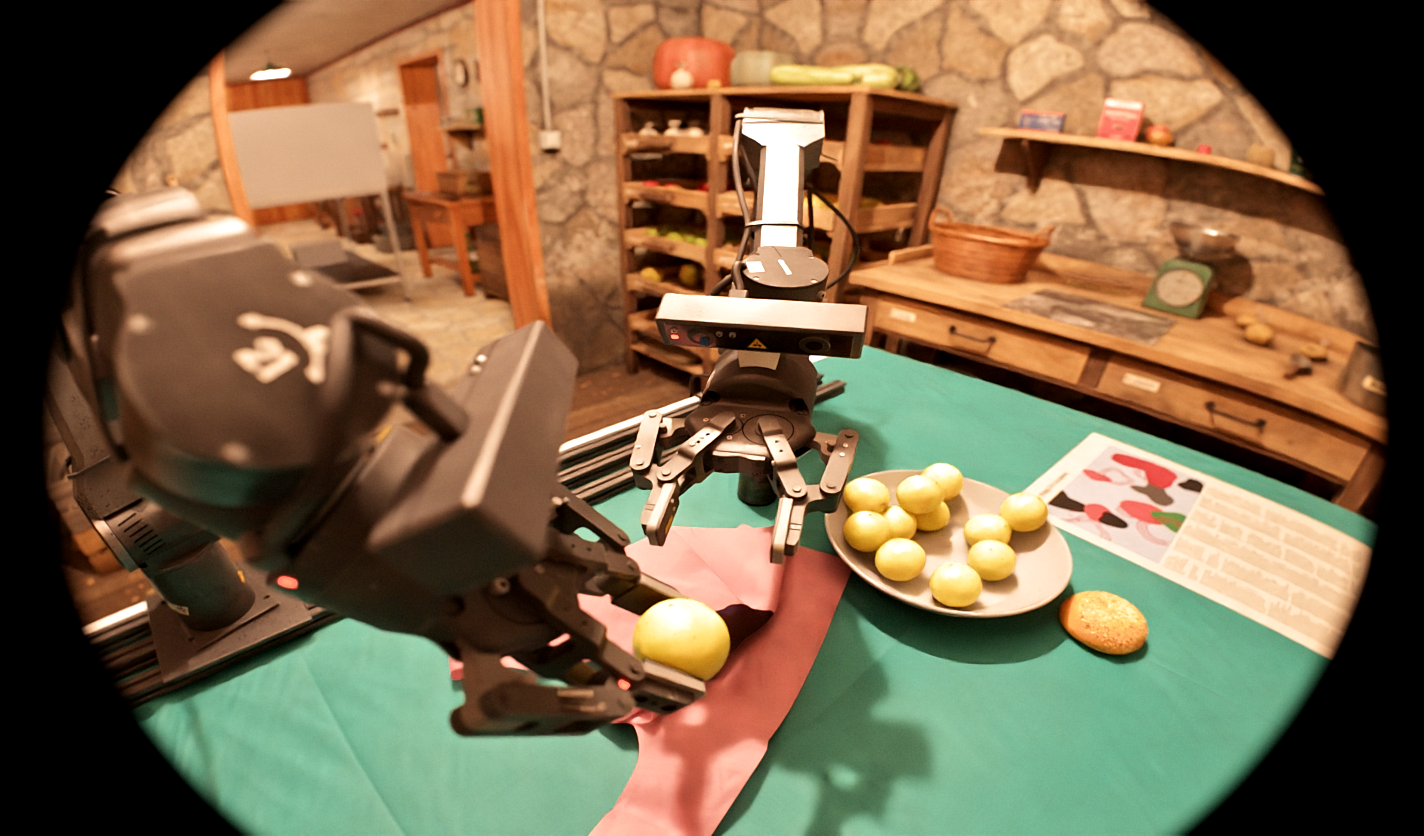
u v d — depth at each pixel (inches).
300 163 119.18
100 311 4.35
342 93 228.87
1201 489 27.48
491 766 14.44
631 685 8.50
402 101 184.75
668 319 13.54
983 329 57.71
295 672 16.57
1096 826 12.86
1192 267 53.01
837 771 14.71
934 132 70.34
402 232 211.21
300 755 14.07
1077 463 29.53
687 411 32.02
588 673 8.80
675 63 73.92
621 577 10.27
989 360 58.88
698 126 100.55
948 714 16.32
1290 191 47.80
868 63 74.36
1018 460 29.67
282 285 4.77
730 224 102.97
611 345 112.82
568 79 81.18
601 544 9.98
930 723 16.05
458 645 7.29
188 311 4.14
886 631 19.26
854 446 13.39
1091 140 54.32
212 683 15.74
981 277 63.33
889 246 83.46
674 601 10.24
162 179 54.04
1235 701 16.05
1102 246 64.74
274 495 5.33
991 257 61.21
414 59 166.43
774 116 22.38
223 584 16.27
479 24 75.67
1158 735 15.27
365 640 17.98
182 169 55.08
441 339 127.00
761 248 15.69
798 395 14.29
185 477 4.47
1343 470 38.68
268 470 4.31
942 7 64.01
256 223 287.47
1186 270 53.35
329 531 6.06
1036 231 69.41
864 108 57.49
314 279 5.00
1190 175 54.67
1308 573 21.45
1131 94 54.90
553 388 7.46
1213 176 53.01
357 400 4.95
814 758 15.06
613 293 107.34
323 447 4.51
